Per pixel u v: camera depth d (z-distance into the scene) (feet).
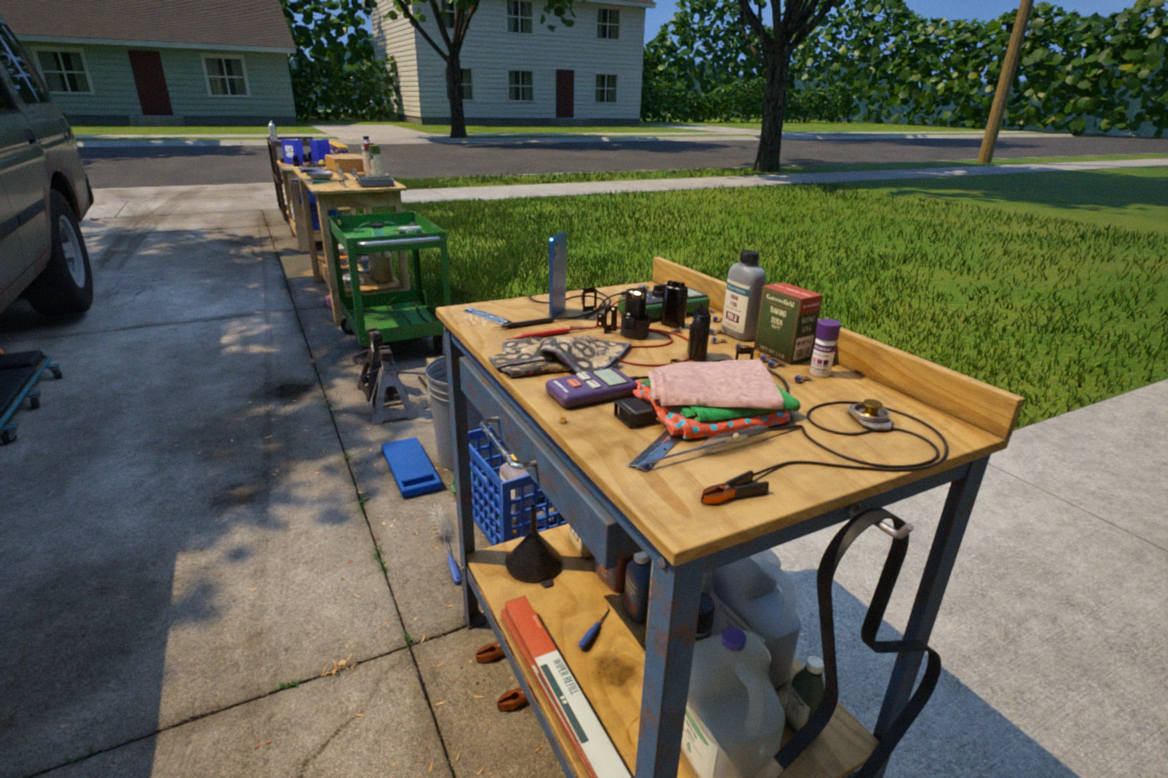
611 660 4.301
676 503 2.340
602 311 4.410
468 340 3.838
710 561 2.272
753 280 3.758
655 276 5.111
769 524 2.265
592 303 4.576
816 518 2.480
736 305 3.887
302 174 13.275
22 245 9.210
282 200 19.527
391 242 9.575
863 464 2.622
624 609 4.732
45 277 11.105
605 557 2.618
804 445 2.756
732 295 3.904
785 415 2.904
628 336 3.924
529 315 4.296
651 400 2.924
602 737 3.598
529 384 3.273
